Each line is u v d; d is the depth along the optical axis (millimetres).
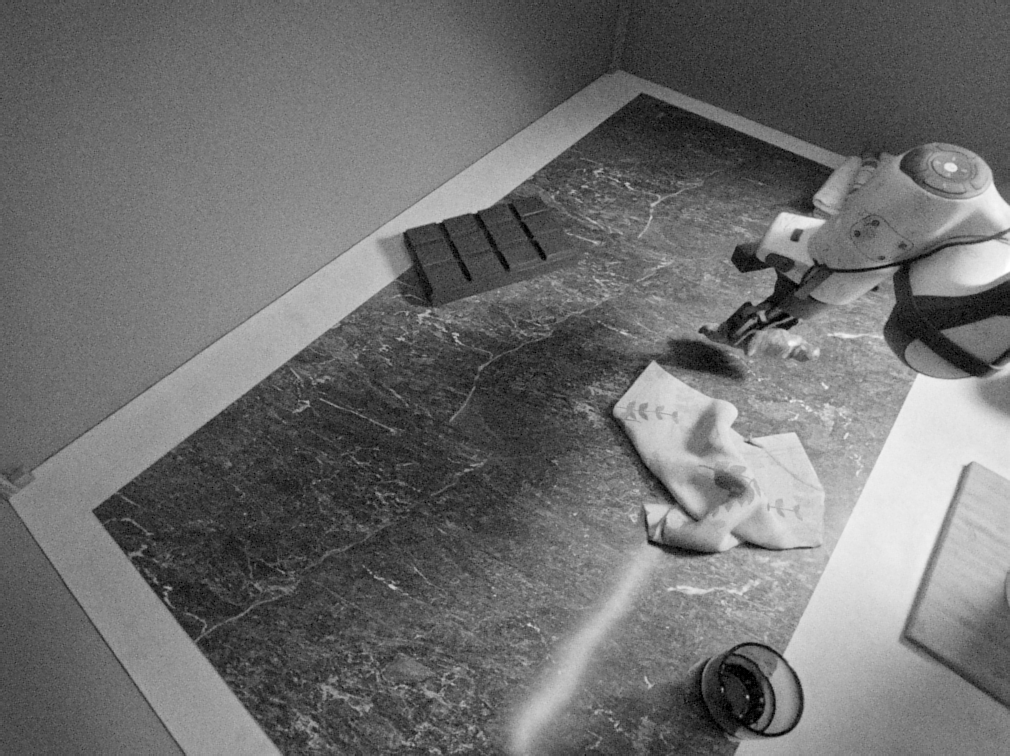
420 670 597
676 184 1090
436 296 881
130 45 565
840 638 616
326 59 747
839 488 719
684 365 834
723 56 1179
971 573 645
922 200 466
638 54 1301
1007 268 469
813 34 1046
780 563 664
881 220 500
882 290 926
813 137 1167
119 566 660
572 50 1188
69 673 500
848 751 555
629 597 641
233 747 556
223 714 573
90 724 463
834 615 630
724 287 928
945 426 775
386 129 899
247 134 718
